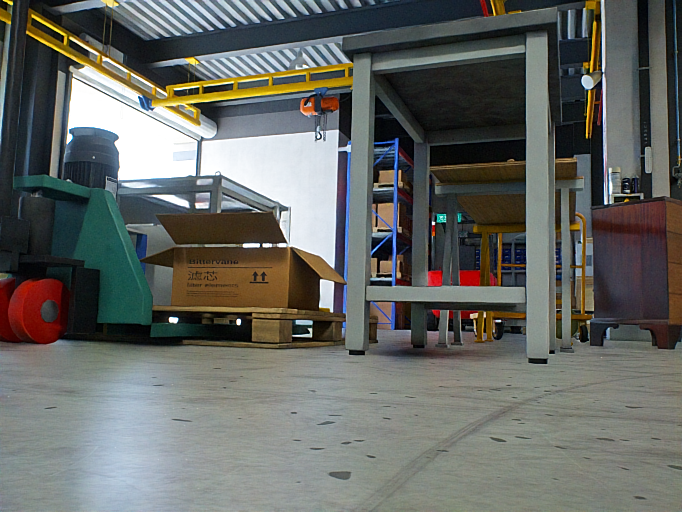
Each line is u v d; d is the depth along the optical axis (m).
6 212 1.616
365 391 0.727
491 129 2.244
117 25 10.871
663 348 3.127
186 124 12.696
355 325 1.595
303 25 10.458
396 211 11.994
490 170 2.446
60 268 1.852
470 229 14.712
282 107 13.068
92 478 0.299
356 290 1.605
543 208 1.465
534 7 9.037
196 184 4.668
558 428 0.495
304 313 1.984
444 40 1.589
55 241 1.871
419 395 0.702
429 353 1.825
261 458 0.353
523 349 2.463
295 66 11.273
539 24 1.493
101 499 0.265
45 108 9.500
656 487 0.314
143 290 1.749
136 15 10.688
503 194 2.874
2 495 0.266
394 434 0.445
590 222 13.566
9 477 0.296
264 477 0.310
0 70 8.935
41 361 1.045
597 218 3.494
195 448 0.375
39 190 1.723
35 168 9.312
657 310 3.184
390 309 12.233
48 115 9.507
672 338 3.145
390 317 12.215
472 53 1.577
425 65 1.625
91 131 2.361
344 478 0.313
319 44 10.416
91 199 1.840
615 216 3.410
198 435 0.418
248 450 0.374
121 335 2.002
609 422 0.536
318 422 0.488
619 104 6.286
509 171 2.453
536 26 1.501
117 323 1.761
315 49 11.704
